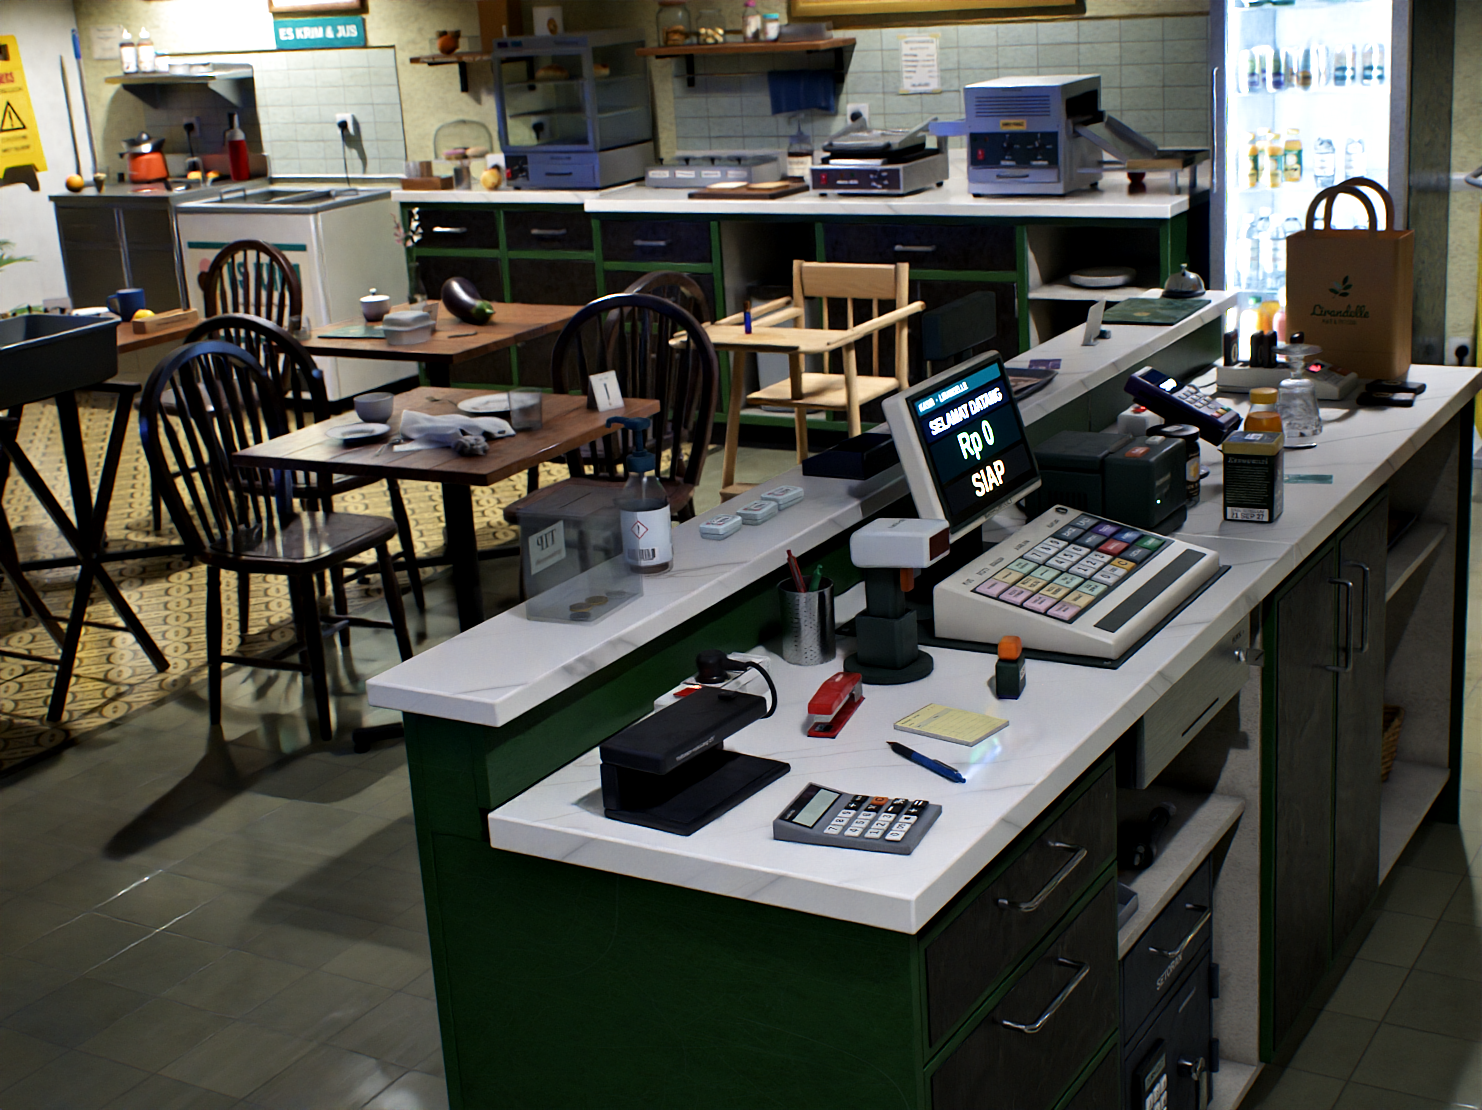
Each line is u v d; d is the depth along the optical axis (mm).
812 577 2526
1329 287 3845
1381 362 3831
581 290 7903
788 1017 2065
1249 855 3012
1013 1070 2217
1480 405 6167
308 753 4912
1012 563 2662
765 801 2168
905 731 2328
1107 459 2919
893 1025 2000
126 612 5428
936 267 6885
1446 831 4102
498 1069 2302
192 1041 3629
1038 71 7161
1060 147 6650
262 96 9004
